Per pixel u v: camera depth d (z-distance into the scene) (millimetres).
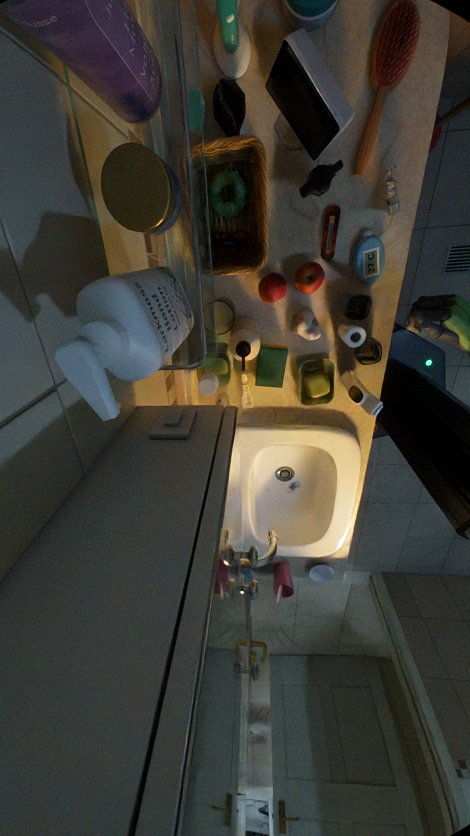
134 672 176
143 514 284
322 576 1166
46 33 175
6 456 237
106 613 206
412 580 2290
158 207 289
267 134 604
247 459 940
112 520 280
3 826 129
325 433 872
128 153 272
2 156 236
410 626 2019
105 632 195
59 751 150
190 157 282
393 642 1991
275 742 2525
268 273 717
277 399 862
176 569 232
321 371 782
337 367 803
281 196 647
